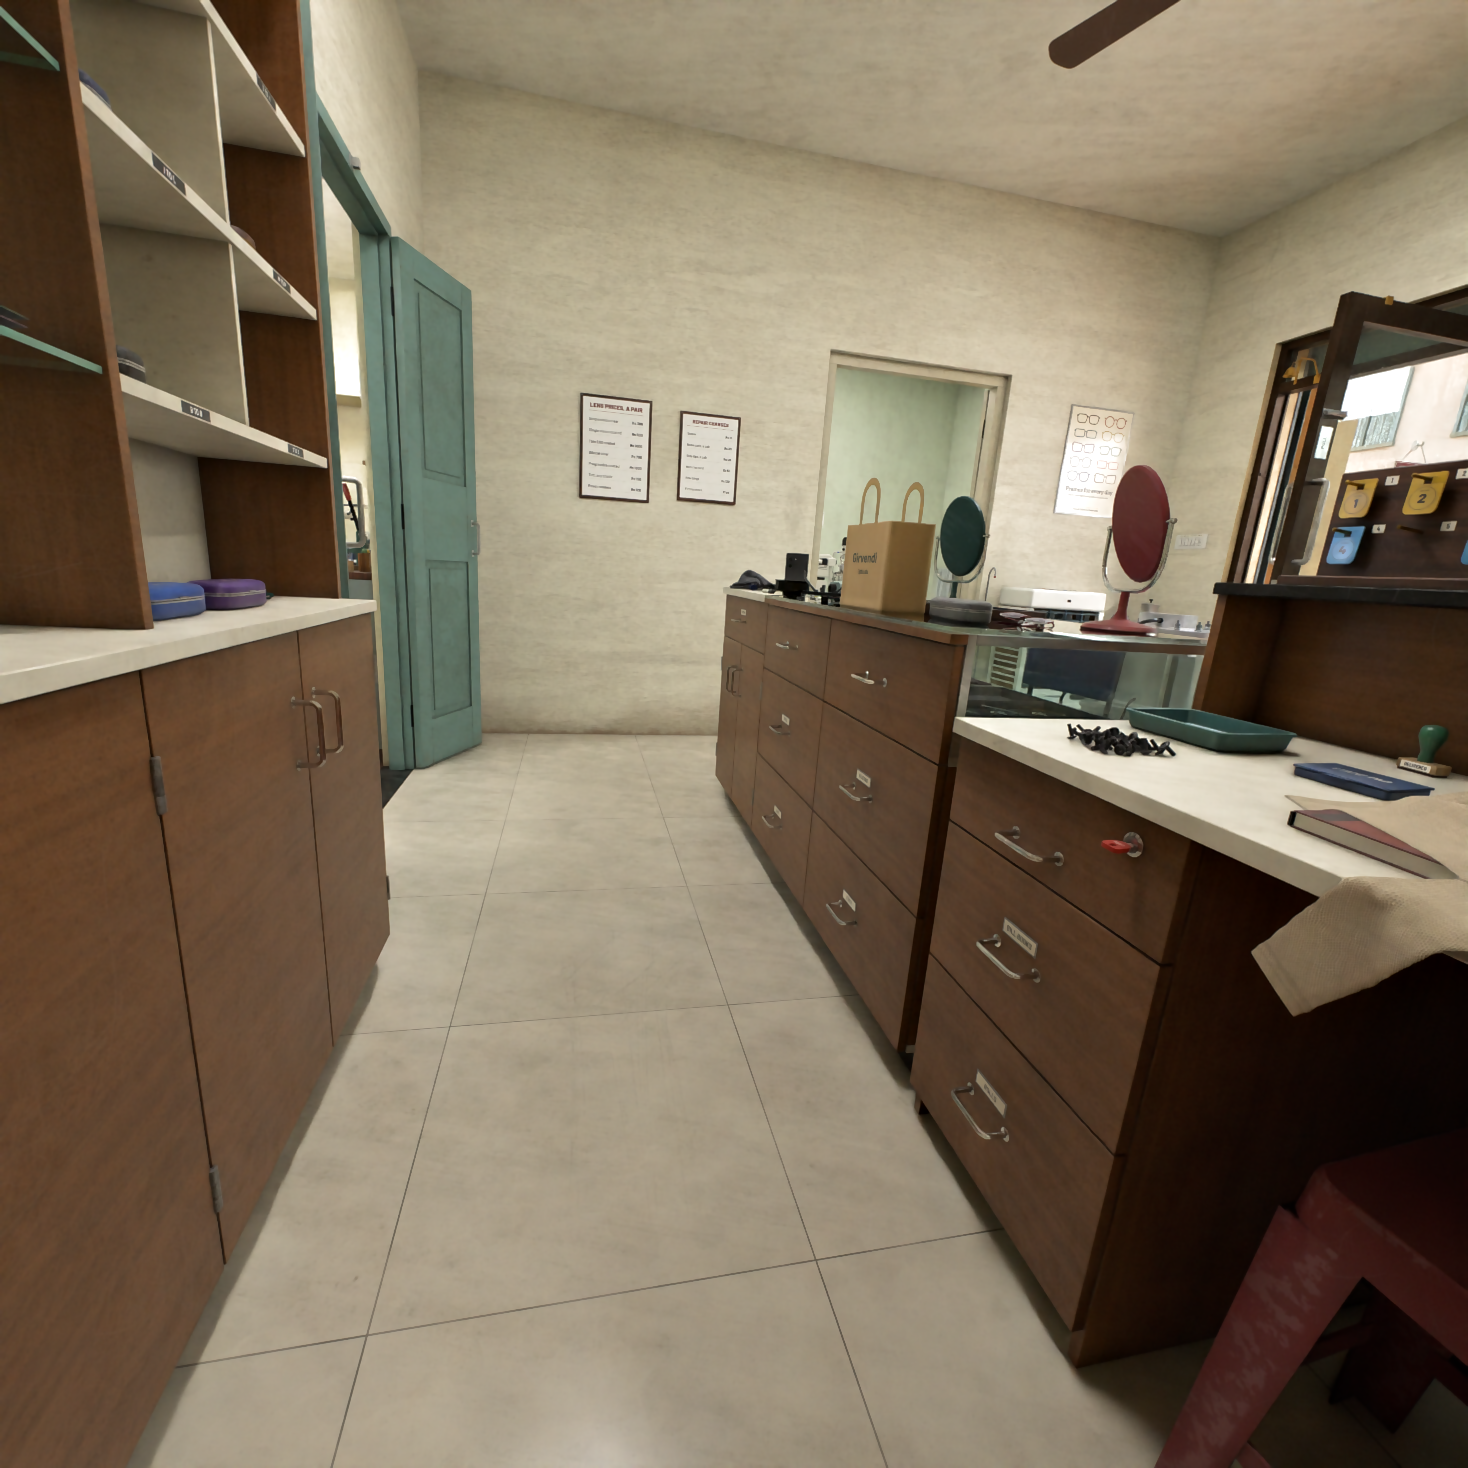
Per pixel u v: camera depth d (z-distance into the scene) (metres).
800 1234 1.025
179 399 0.832
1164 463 4.265
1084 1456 0.783
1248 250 3.824
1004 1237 1.041
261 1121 0.941
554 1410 0.793
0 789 0.506
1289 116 2.964
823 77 2.913
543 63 2.938
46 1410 0.557
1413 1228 0.589
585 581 3.709
